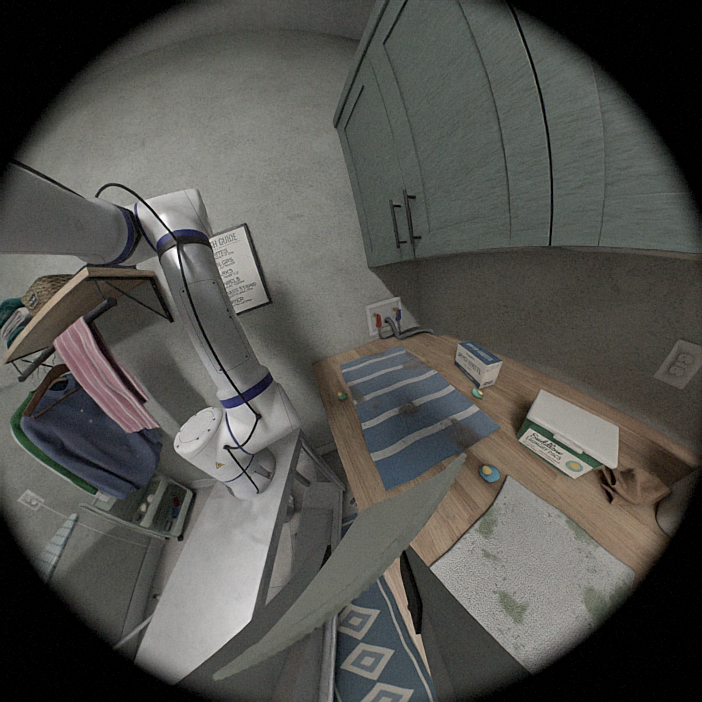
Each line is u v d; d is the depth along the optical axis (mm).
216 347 284
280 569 516
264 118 329
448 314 789
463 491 225
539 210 125
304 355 869
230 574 157
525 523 123
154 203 164
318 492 886
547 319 335
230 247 533
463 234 276
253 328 720
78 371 232
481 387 440
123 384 334
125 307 435
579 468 116
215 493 348
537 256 303
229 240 520
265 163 434
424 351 739
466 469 261
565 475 141
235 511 302
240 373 317
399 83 147
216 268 297
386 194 435
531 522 118
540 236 143
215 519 274
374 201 508
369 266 757
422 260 814
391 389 566
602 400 188
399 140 264
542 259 292
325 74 263
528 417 219
